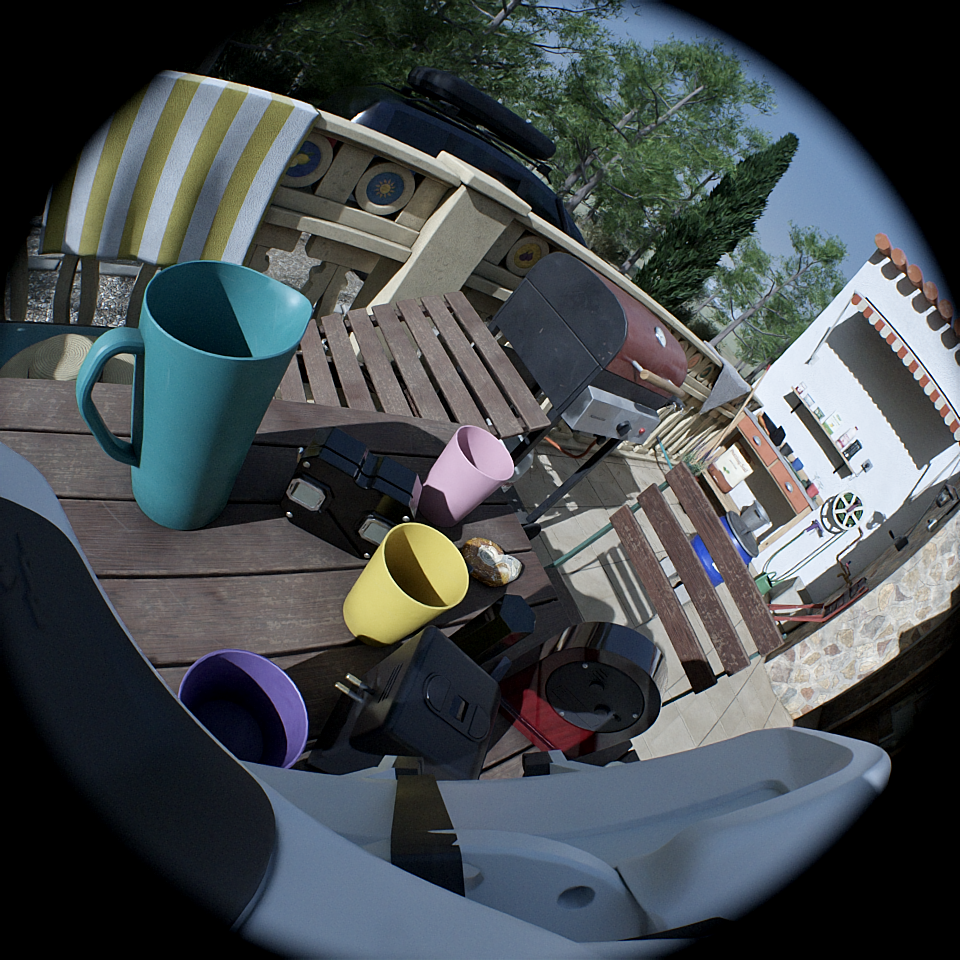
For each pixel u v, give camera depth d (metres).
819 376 3.176
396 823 0.061
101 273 1.299
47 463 0.270
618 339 1.053
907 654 2.272
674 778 0.090
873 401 2.773
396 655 0.260
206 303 0.291
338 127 0.796
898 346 2.207
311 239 1.107
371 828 0.076
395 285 1.269
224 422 0.261
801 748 0.079
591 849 0.067
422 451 0.602
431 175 1.039
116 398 0.357
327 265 1.175
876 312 2.323
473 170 1.088
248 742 0.261
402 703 0.205
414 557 0.395
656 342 1.155
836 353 3.025
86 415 0.208
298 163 0.870
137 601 0.274
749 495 3.719
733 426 3.441
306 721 0.217
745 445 3.758
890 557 2.300
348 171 0.946
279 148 0.774
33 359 0.536
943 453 2.219
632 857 0.057
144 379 0.226
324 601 0.385
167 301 0.257
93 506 0.287
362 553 0.429
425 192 1.091
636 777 0.096
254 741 0.265
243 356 0.332
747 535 2.189
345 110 2.967
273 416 0.482
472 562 0.506
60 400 0.307
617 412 1.217
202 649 0.288
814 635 2.307
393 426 0.599
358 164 0.940
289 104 0.688
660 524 0.896
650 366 1.175
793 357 3.362
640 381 1.212
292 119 0.725
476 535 0.560
